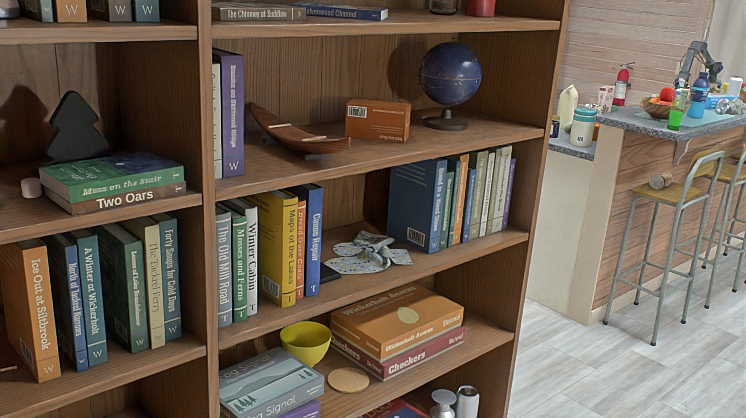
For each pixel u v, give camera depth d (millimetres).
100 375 1078
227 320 1244
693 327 3656
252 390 1408
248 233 1229
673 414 2910
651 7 6311
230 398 1379
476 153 1633
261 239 1333
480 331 1881
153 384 1412
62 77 1189
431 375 1673
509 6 1700
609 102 4288
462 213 1661
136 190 1018
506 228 1804
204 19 999
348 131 1478
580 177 3469
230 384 1423
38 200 1009
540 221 3706
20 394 1021
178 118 1099
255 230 1237
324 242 1640
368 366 1653
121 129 1287
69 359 1101
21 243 1001
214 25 1016
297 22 1146
